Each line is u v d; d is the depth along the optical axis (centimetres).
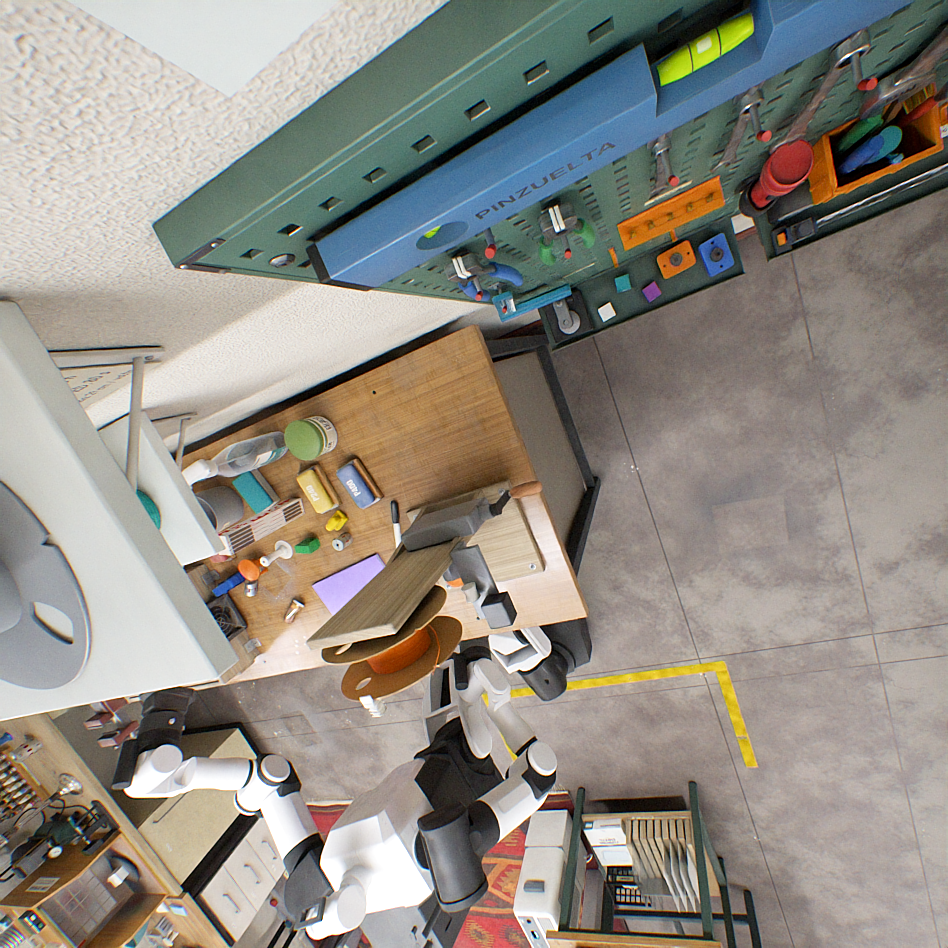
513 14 17.9
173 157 20.6
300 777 308.2
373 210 26.0
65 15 13.5
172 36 14.7
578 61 21.4
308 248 27.7
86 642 32.1
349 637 63.7
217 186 23.1
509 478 98.5
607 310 92.7
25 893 215.9
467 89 20.2
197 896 258.6
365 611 68.4
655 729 222.7
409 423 99.9
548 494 128.3
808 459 165.2
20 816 240.4
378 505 109.2
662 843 211.5
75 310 30.4
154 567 28.7
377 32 18.4
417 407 98.1
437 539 86.3
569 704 230.4
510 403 119.6
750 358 158.7
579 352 171.8
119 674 32.9
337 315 56.2
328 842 104.3
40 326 30.7
